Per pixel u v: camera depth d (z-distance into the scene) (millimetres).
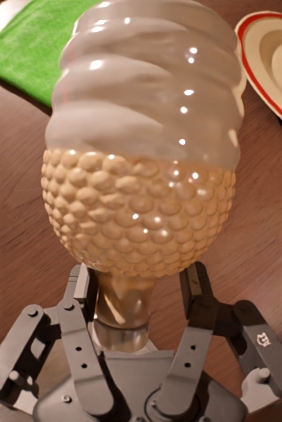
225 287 248
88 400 69
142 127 89
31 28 277
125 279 125
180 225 100
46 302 249
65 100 101
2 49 274
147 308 148
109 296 139
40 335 116
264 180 260
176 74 87
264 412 223
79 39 93
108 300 140
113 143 91
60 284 251
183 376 81
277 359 84
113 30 85
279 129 267
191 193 97
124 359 95
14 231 258
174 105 91
